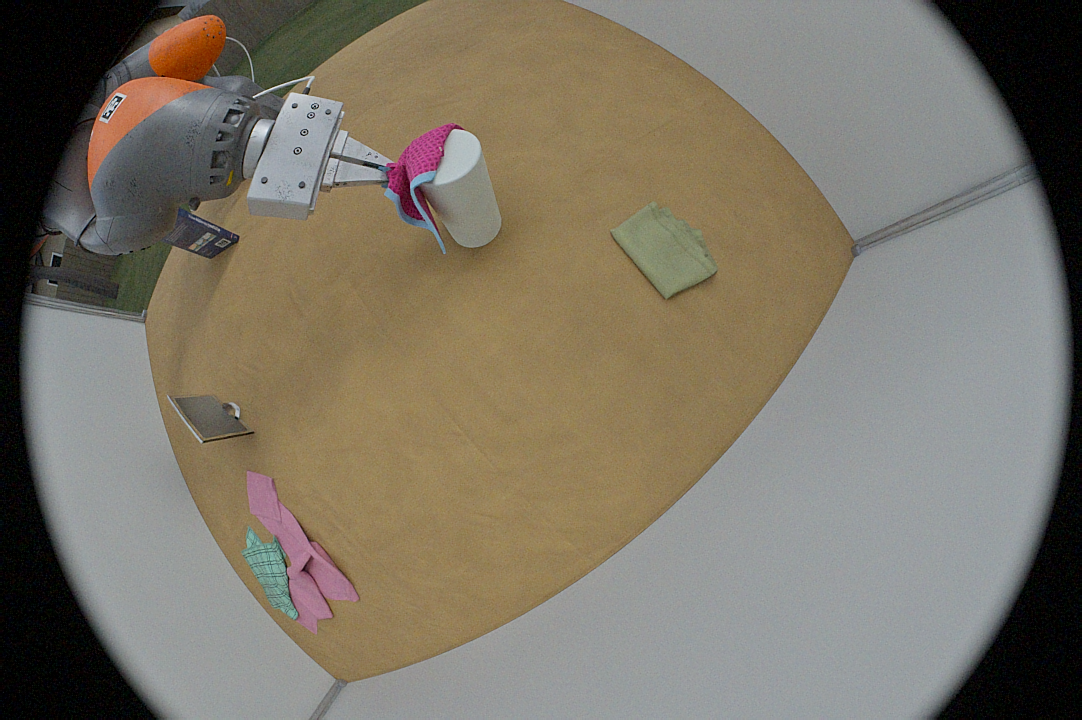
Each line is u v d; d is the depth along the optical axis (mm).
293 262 384
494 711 190
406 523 371
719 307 383
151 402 344
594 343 380
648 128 393
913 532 77
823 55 166
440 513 372
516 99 395
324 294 382
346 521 370
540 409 377
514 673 247
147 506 204
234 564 360
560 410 377
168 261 386
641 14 348
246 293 382
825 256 388
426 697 250
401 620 363
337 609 362
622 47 403
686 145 392
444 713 206
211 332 379
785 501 221
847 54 125
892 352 198
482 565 369
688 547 281
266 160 141
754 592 167
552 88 396
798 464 242
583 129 392
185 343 378
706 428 377
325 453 373
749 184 391
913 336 172
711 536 268
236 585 333
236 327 380
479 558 369
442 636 362
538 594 367
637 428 377
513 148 390
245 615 293
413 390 377
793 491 222
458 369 379
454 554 369
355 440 375
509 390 378
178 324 380
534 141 391
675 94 398
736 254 386
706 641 158
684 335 381
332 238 385
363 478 373
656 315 382
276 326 380
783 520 206
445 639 362
